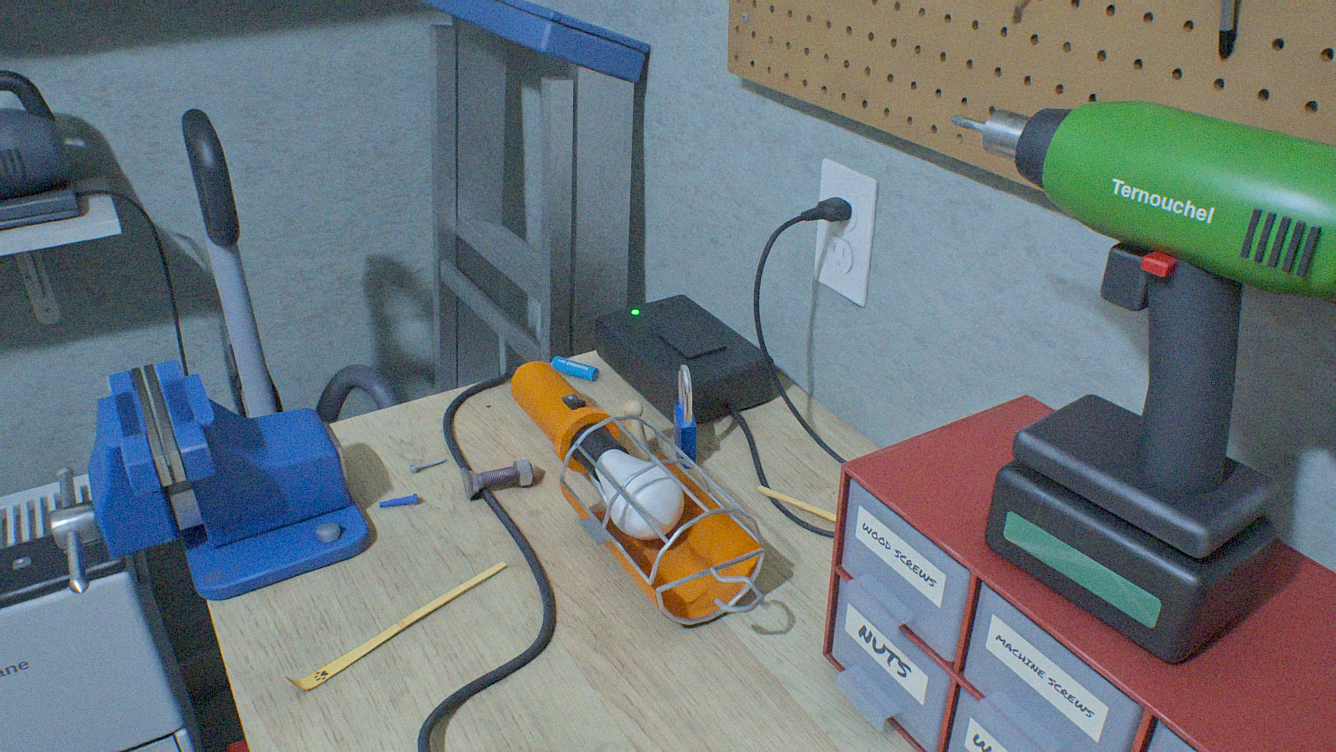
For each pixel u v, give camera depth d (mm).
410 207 1635
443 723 645
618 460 782
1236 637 487
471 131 1384
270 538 781
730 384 937
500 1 1100
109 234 1239
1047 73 627
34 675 1290
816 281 938
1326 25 481
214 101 1417
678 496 753
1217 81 538
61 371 1469
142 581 1387
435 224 1428
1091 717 486
